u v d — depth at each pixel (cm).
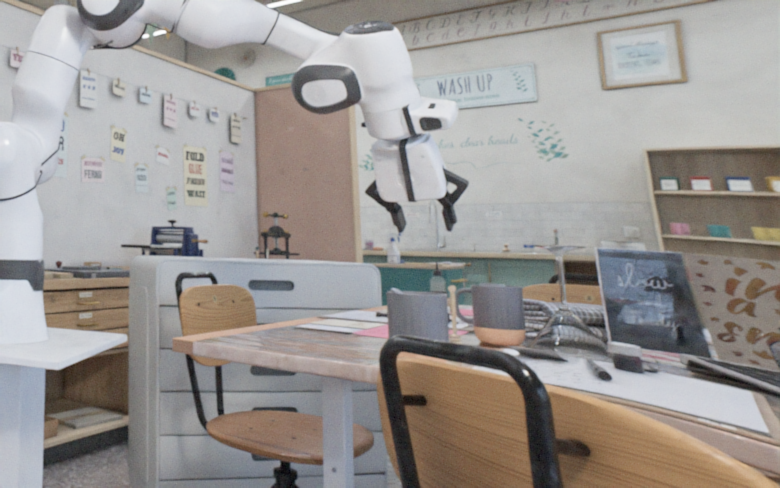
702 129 544.3
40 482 118.9
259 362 110.6
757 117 531.7
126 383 327.6
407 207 683.3
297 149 516.1
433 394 81.7
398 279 468.9
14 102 128.2
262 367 227.0
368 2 740.2
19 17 361.0
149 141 436.8
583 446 65.8
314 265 235.6
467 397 76.9
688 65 553.9
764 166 525.4
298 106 520.2
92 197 390.3
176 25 118.0
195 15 114.8
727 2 549.2
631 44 575.2
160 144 445.5
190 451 218.4
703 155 540.6
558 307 128.9
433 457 82.2
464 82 660.2
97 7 114.6
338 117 497.4
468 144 652.0
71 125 383.1
